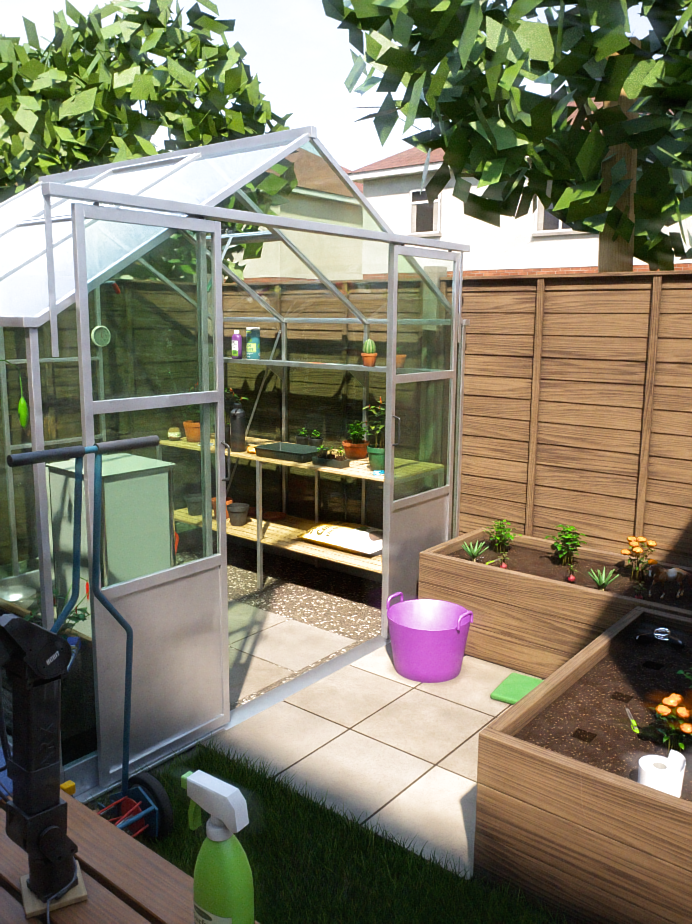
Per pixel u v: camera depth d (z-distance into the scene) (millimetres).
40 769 1088
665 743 2170
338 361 4915
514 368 4174
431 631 3368
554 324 4004
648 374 3723
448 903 2106
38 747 1082
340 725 3086
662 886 1895
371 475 4026
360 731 3039
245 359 5094
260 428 5429
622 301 3777
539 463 4151
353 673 3533
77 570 2046
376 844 2375
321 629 4027
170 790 2618
